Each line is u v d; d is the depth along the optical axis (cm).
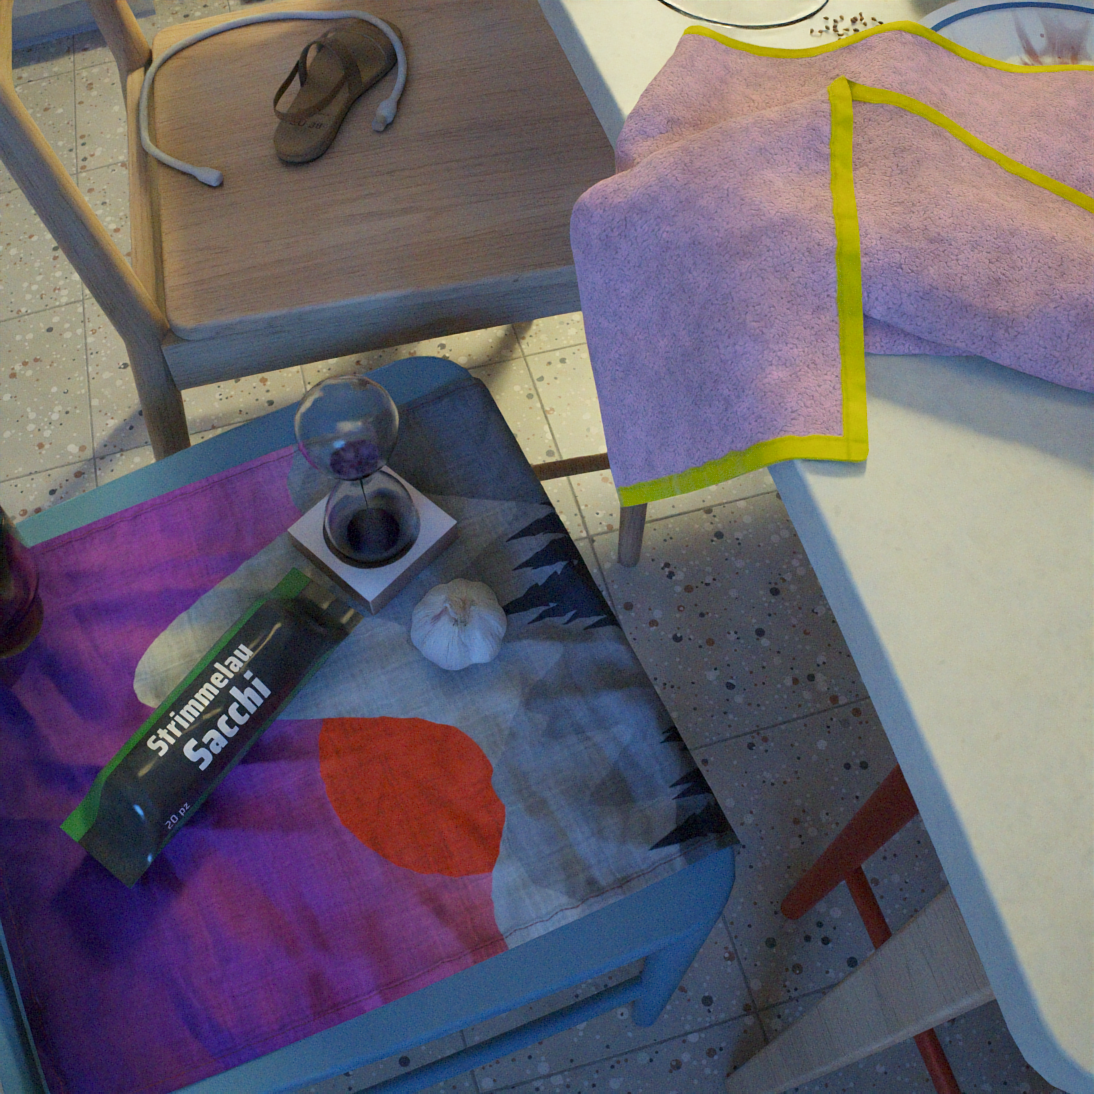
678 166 39.4
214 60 92.4
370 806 60.6
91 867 58.5
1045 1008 27.2
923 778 31.4
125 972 55.8
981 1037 95.9
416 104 89.1
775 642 115.6
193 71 91.7
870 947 100.2
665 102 42.6
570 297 84.9
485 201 83.3
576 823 60.2
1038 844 29.4
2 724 62.4
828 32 46.8
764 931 101.1
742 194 38.4
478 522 69.4
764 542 121.5
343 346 83.3
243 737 58.7
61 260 142.0
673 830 59.9
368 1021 55.0
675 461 41.0
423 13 95.5
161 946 56.5
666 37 46.3
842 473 35.3
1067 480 35.3
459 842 59.6
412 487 68.5
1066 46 45.8
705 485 39.4
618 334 41.9
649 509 123.4
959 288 36.4
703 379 38.4
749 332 37.1
